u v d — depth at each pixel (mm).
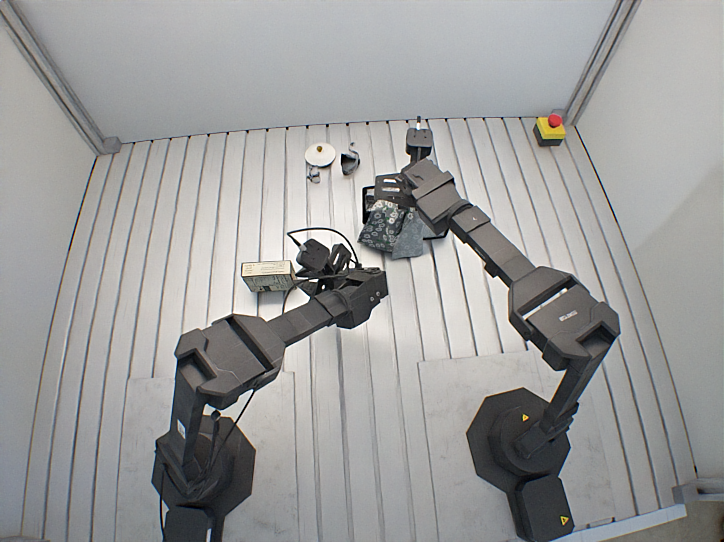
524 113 1192
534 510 676
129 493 731
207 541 660
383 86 1077
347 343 891
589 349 447
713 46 639
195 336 481
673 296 839
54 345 880
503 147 1147
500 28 930
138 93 1010
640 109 890
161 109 1069
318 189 1076
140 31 853
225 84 1023
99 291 957
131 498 727
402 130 1173
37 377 835
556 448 699
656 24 780
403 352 882
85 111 1023
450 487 745
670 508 719
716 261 707
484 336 897
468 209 582
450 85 1086
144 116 1082
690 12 675
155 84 993
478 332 901
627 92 928
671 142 802
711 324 726
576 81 1083
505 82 1083
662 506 720
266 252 992
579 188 1084
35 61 835
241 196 1082
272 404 818
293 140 1156
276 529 711
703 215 733
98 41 855
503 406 805
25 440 764
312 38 930
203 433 731
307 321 587
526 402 808
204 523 667
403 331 903
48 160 921
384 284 722
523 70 1047
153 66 944
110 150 1131
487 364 854
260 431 793
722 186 675
